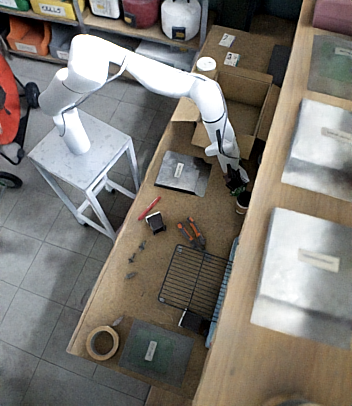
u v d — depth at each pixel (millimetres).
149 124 2494
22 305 1915
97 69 712
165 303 1043
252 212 595
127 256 1174
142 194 1283
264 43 1658
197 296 1052
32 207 2192
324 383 473
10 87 2330
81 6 2209
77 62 698
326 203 603
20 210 2183
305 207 599
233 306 524
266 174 630
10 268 2012
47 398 1699
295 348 496
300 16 842
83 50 696
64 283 1972
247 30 1751
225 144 919
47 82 2688
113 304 1102
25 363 1776
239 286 538
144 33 2134
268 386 473
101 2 2084
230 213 1246
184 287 1065
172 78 790
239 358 491
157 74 775
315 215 592
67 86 797
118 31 2165
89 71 702
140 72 771
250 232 579
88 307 1098
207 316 1084
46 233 2112
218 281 1134
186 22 1955
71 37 2751
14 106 2379
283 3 2033
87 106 2571
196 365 1021
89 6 2276
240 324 512
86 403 1692
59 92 872
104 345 1047
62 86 822
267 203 603
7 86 2324
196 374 1009
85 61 698
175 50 2258
